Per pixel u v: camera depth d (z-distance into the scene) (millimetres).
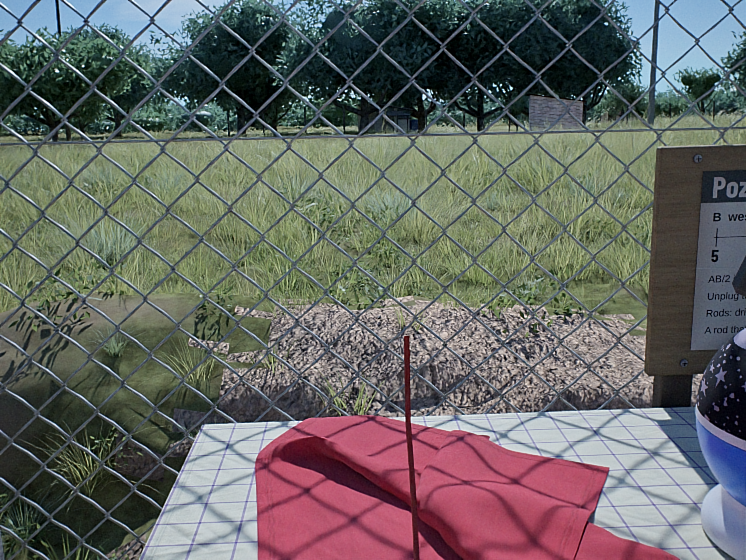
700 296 610
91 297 2729
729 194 593
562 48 48698
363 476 518
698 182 590
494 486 472
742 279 152
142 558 429
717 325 615
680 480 504
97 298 2743
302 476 520
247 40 46742
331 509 475
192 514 476
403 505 478
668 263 603
